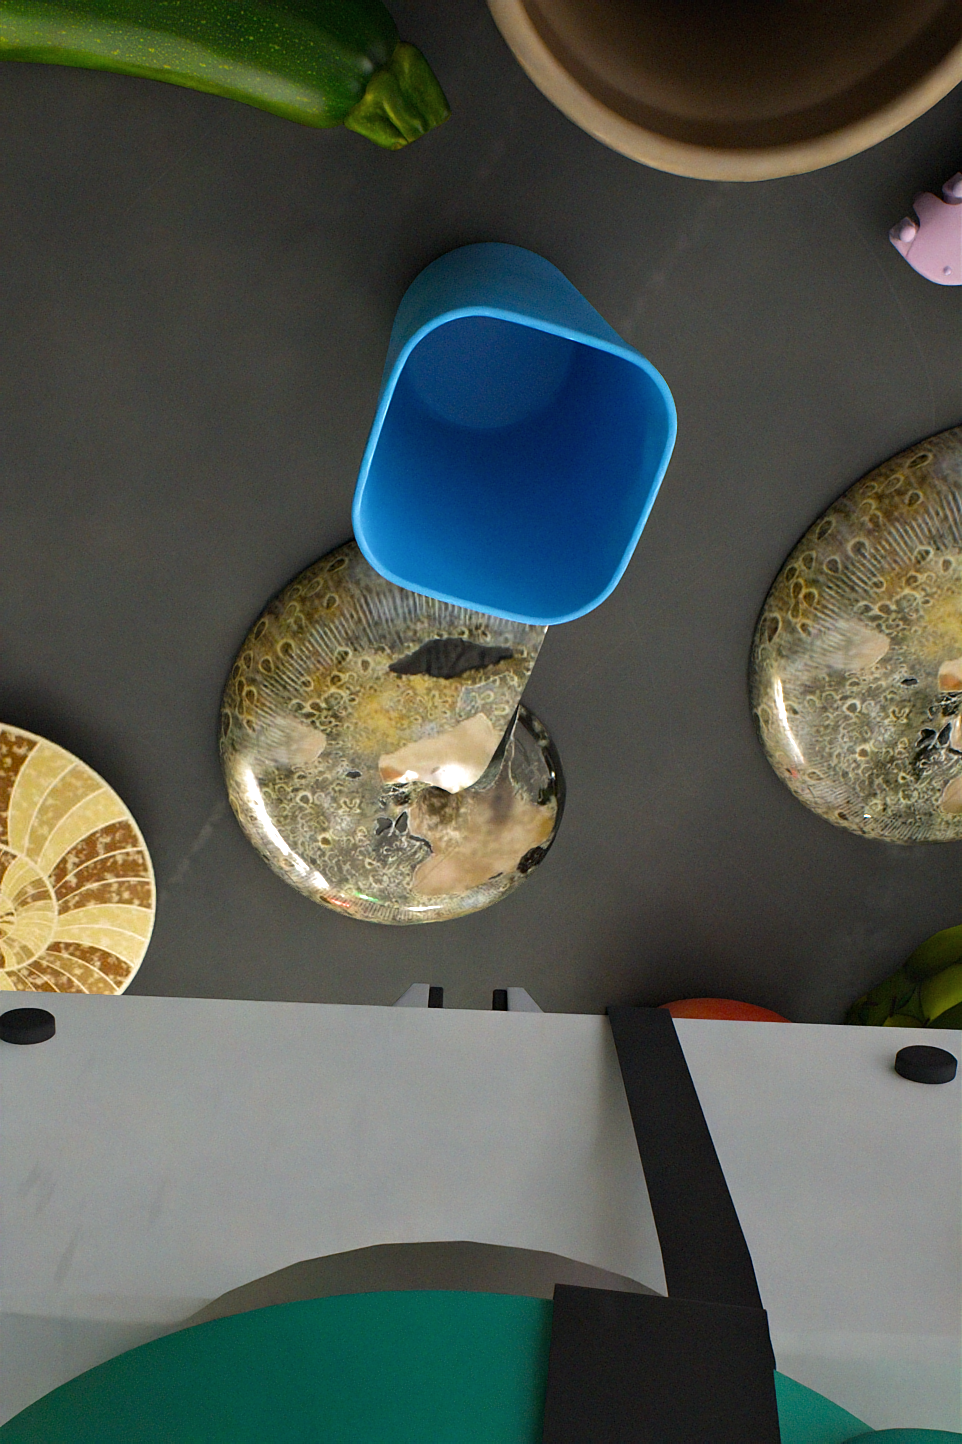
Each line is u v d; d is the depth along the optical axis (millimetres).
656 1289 156
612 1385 108
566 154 476
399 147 450
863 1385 150
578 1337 113
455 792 553
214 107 470
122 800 564
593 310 441
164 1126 182
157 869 595
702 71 405
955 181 453
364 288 495
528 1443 105
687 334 501
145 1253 160
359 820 562
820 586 525
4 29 425
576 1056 198
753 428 515
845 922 605
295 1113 185
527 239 487
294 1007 209
